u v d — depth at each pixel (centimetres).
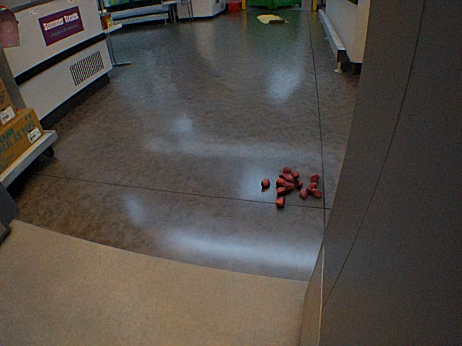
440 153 11.8
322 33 328.7
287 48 267.5
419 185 14.1
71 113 183.1
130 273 82.4
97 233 95.5
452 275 9.4
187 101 176.6
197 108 167.2
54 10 143.2
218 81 200.8
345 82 190.5
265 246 88.0
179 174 118.9
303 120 148.3
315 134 136.9
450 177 10.7
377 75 23.7
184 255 87.1
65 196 112.5
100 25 192.3
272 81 194.8
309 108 159.1
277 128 143.0
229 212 100.4
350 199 32.9
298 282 77.2
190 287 78.2
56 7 144.1
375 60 24.3
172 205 104.8
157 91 195.5
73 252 88.9
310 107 160.1
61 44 157.7
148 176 119.3
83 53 181.2
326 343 32.4
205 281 79.6
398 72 18.1
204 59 250.3
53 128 167.6
